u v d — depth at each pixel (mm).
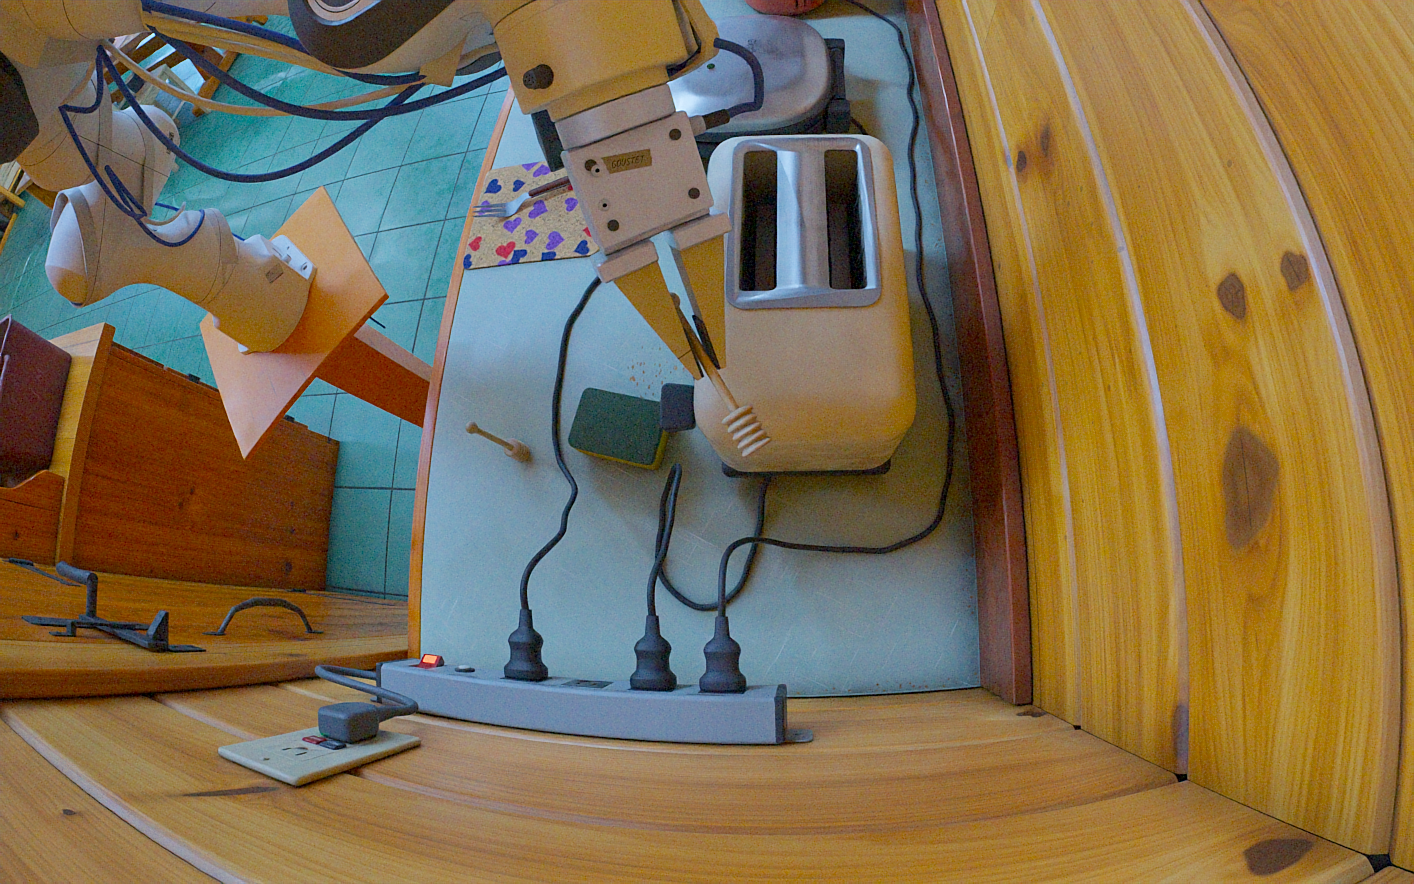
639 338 623
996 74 475
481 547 561
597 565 559
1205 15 194
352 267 680
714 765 320
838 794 270
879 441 428
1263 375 195
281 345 648
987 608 518
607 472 584
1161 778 234
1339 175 140
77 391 604
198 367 1573
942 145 627
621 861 185
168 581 773
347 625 679
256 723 245
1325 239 154
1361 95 121
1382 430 135
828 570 561
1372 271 134
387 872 139
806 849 205
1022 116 429
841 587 557
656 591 554
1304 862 121
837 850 203
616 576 557
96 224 308
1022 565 465
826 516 575
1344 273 146
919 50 697
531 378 610
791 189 454
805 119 614
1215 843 155
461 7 192
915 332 627
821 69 614
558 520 570
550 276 643
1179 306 252
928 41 642
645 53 220
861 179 458
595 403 569
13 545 418
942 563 564
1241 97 183
